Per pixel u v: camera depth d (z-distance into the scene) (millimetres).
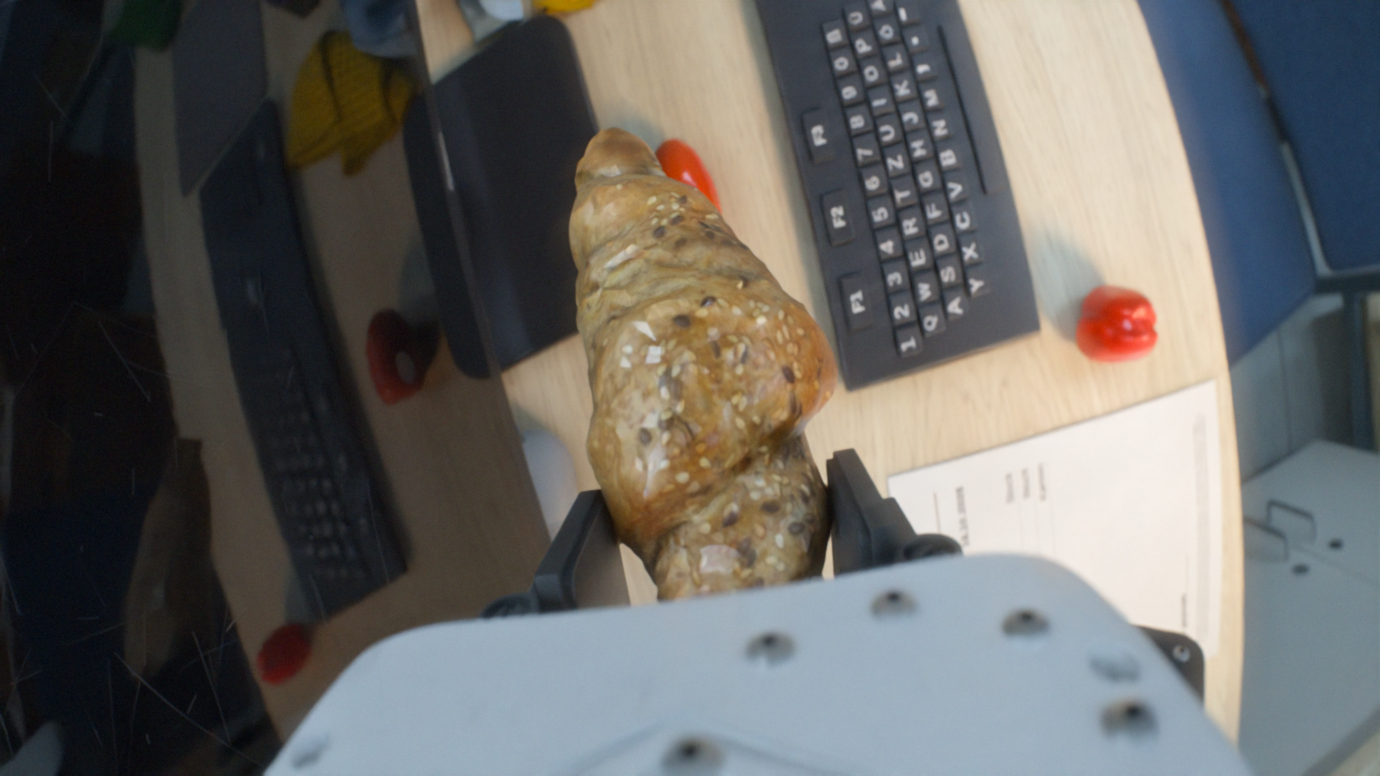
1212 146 561
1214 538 348
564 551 108
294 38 198
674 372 116
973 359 375
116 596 87
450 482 251
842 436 392
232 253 151
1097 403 362
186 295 129
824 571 400
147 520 102
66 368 85
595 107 404
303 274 186
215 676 110
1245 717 454
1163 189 343
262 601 134
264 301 163
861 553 99
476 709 50
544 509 390
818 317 390
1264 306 562
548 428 424
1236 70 540
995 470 375
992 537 378
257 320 159
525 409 426
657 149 364
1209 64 547
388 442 215
